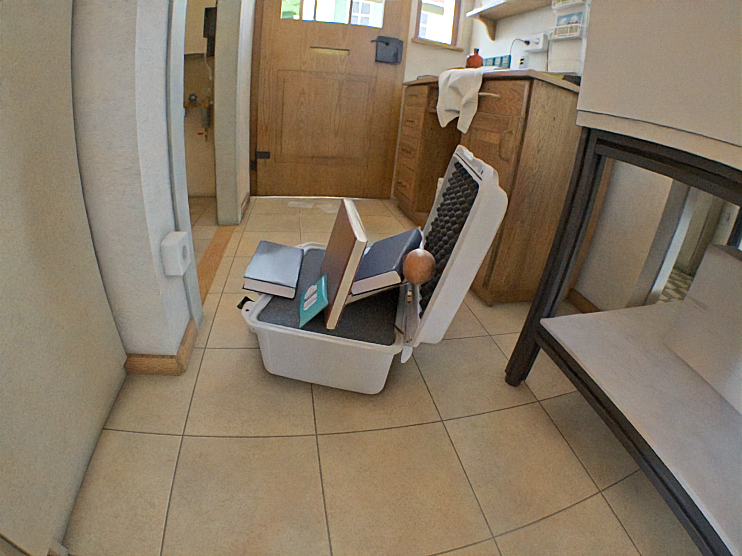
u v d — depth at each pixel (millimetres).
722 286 496
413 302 813
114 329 665
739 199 275
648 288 1005
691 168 357
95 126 491
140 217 593
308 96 1992
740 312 446
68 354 474
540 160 975
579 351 626
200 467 563
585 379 582
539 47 1302
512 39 1550
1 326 308
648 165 432
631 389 516
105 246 601
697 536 259
